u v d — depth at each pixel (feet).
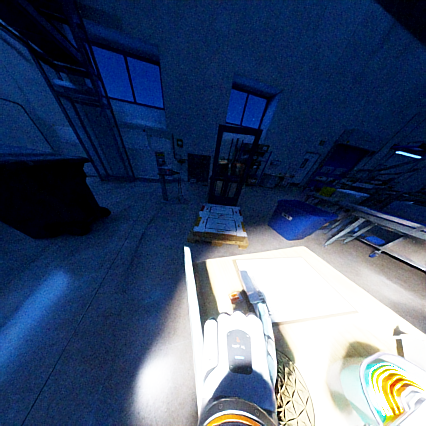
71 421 1.597
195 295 0.751
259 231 6.501
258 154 15.851
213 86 10.451
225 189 7.257
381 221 4.198
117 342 2.282
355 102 14.045
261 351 0.400
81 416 1.633
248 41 9.177
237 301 0.980
